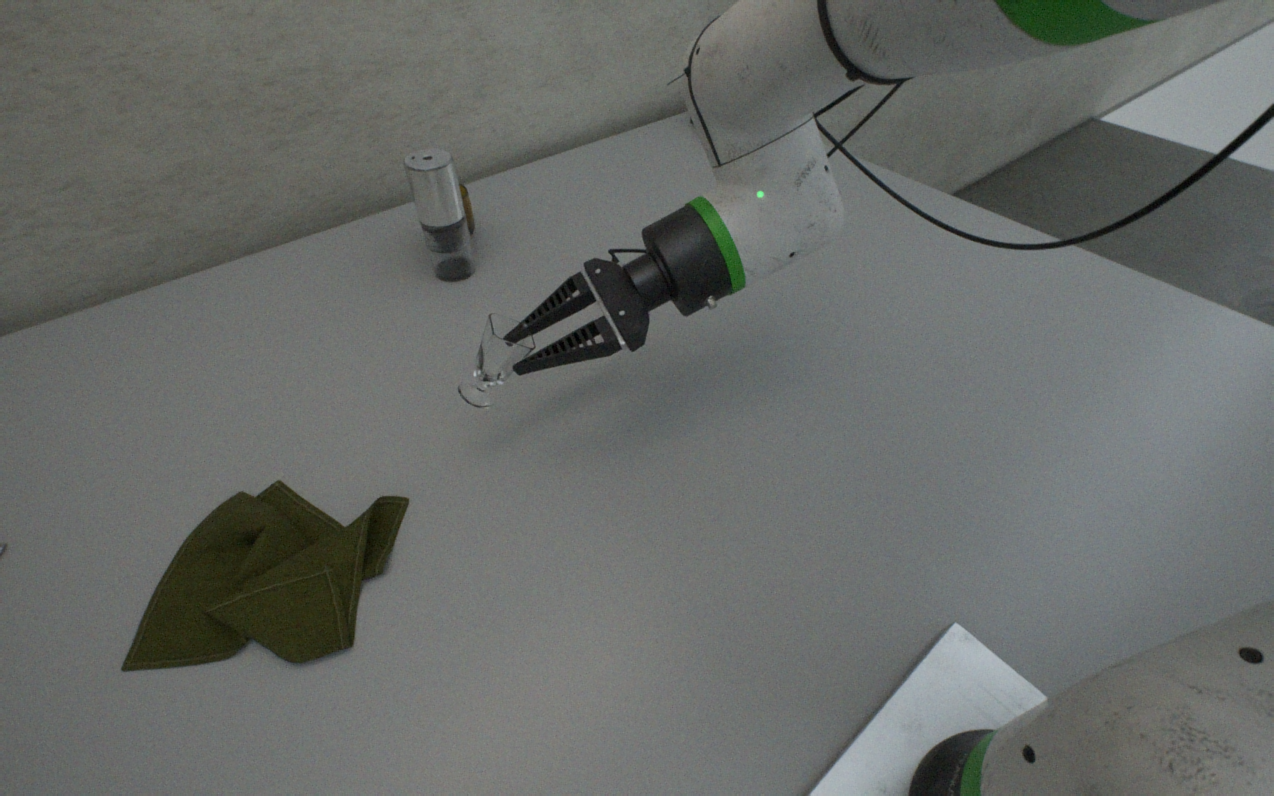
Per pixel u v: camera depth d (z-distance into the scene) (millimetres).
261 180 942
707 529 601
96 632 525
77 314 838
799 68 397
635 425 698
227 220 944
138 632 524
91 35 733
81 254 852
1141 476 650
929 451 673
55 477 642
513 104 1136
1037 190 2807
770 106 455
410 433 687
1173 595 554
